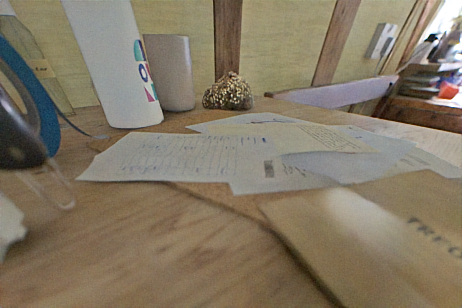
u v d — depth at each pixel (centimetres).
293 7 44.4
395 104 109.2
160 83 27.3
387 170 16.0
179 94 28.3
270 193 13.2
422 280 8.1
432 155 18.6
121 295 8.0
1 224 8.4
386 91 97.5
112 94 20.4
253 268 9.1
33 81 14.1
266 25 43.0
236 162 15.7
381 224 10.4
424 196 12.6
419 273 8.3
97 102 33.0
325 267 8.4
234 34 39.5
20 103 27.7
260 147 18.5
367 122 28.2
